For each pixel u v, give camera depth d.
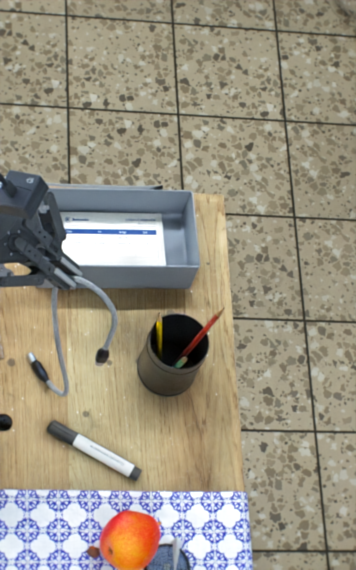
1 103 3.141
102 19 3.293
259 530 2.818
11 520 1.809
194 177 3.151
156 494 1.860
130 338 1.954
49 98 3.170
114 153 3.139
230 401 1.940
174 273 1.954
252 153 3.208
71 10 3.288
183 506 1.860
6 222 1.537
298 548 2.816
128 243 2.002
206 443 1.906
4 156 3.083
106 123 3.170
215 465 1.895
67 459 1.860
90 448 1.855
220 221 2.063
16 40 3.222
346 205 3.194
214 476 1.888
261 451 2.893
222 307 2.001
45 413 1.882
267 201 3.159
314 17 3.413
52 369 1.912
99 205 2.007
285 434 2.919
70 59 3.227
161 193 1.990
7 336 1.921
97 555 1.799
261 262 3.087
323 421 2.948
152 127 3.188
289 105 3.285
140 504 1.850
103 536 1.772
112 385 1.918
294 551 2.812
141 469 1.859
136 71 3.247
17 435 1.862
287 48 3.357
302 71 3.335
